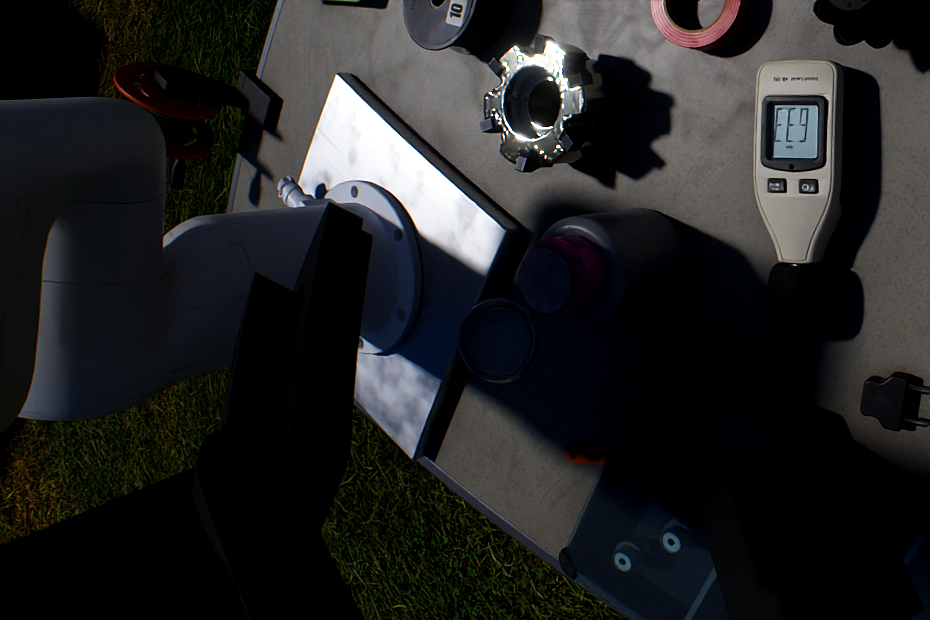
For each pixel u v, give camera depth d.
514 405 0.593
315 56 0.633
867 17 0.473
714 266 0.551
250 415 0.074
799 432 0.142
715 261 0.551
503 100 0.527
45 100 0.305
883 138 0.523
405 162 0.590
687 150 0.552
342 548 1.584
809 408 0.145
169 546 0.055
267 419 0.075
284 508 0.066
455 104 0.595
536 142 0.522
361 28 0.618
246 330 0.081
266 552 0.058
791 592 0.128
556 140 0.518
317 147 0.615
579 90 0.513
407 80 0.606
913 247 0.521
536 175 0.580
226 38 1.620
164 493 0.058
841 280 0.532
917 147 0.519
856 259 0.530
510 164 0.585
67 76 1.865
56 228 0.300
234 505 0.060
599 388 0.575
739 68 0.542
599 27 0.564
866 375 0.531
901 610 0.116
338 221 0.096
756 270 0.545
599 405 0.576
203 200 1.639
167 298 0.379
